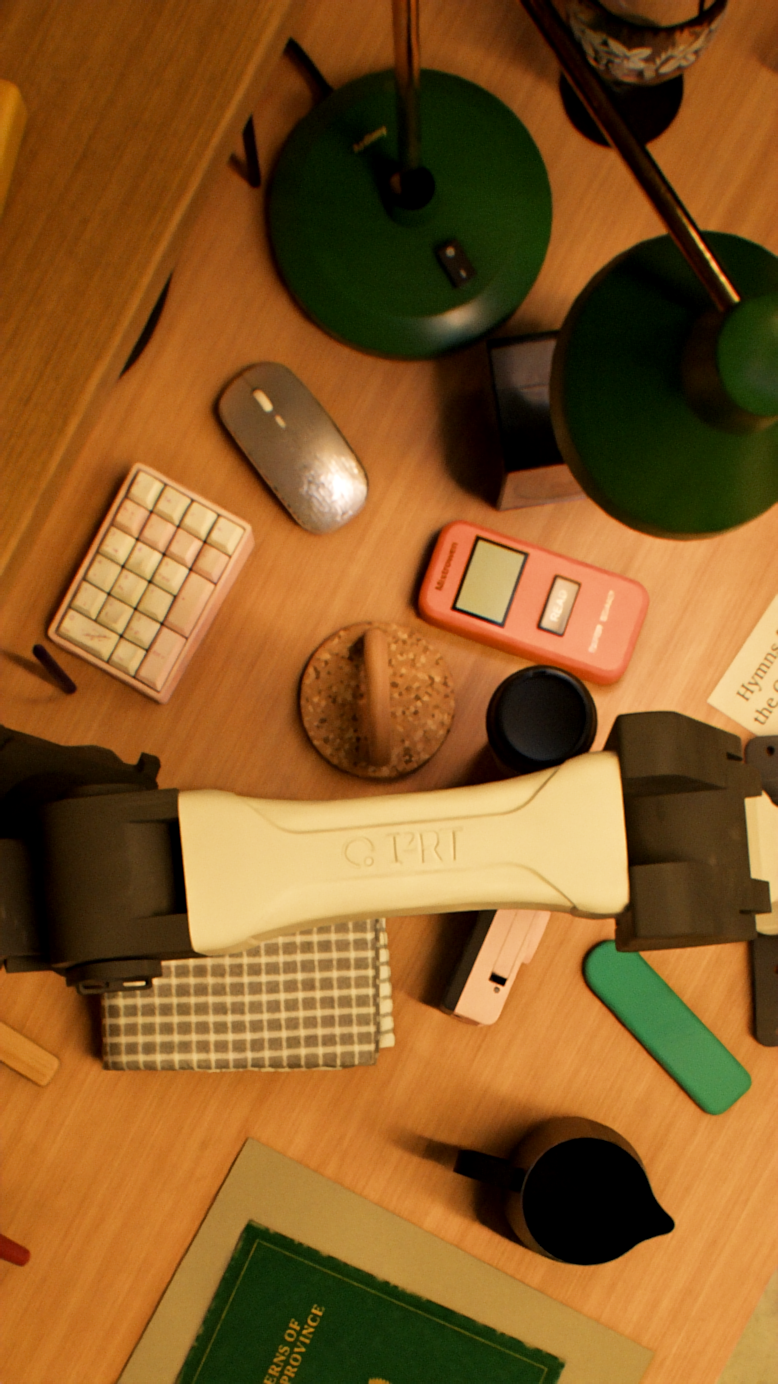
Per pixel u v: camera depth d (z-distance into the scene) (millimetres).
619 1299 1151
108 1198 1146
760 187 1126
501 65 1122
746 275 827
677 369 814
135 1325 1150
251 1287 1144
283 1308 1144
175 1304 1146
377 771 1125
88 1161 1146
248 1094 1145
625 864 706
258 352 1128
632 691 1137
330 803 715
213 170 672
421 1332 1145
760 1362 2059
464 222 1094
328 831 712
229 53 661
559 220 1126
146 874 719
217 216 1124
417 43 932
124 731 1136
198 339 1127
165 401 1128
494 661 1135
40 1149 1145
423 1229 1147
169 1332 1147
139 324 678
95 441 1129
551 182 1125
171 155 662
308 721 1123
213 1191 1147
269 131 1123
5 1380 1150
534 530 1133
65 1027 1142
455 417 1130
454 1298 1147
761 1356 2059
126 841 715
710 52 1122
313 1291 1144
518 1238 1149
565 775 707
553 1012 1144
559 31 768
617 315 837
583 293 860
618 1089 1146
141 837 718
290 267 1105
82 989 754
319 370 1128
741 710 1137
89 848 716
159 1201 1147
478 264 1097
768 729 1137
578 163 1124
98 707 1135
